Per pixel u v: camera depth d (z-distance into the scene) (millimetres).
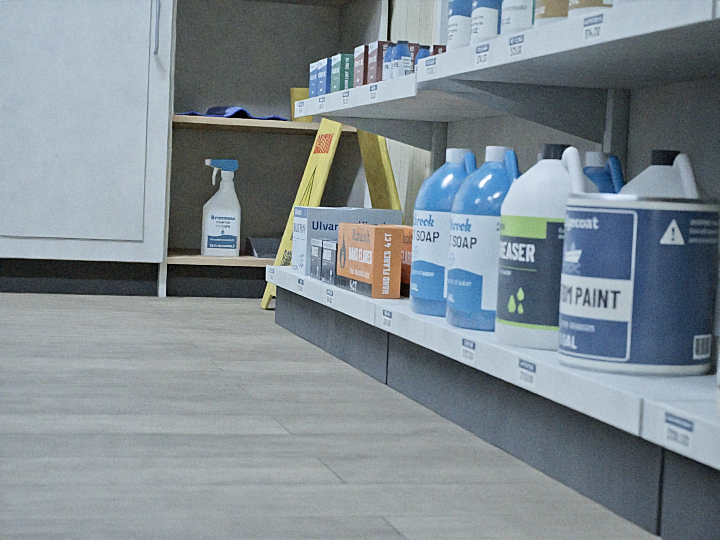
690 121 2163
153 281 3930
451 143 3318
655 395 1392
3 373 2281
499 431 1808
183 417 1937
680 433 1276
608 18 1583
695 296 1551
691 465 1307
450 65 2143
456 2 2205
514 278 1779
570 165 1748
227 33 4403
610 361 1548
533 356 1682
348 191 4295
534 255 1752
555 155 1796
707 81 2114
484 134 3091
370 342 2450
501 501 1499
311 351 2776
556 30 1733
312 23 4463
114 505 1400
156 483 1510
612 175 1990
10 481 1487
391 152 3959
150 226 3848
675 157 1832
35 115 3757
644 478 1401
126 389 2169
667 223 1532
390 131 3342
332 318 2735
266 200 4466
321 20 4469
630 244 1536
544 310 1746
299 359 2640
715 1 1352
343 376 2431
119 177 3818
